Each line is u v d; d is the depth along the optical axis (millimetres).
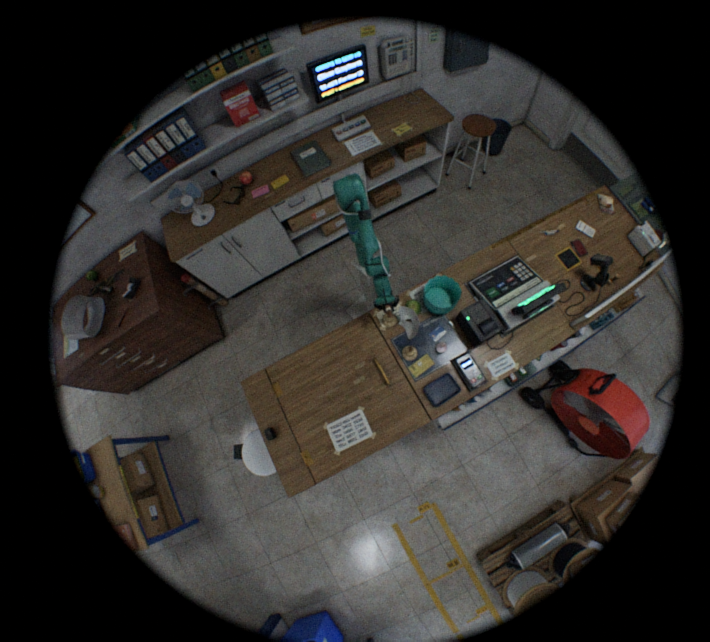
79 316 1592
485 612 1814
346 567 2029
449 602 1877
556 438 2117
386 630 1855
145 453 2223
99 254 1918
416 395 1478
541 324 1464
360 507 2143
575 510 1886
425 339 1508
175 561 2132
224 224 1884
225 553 2130
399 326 1543
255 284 2730
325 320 2583
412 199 2769
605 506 1641
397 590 1946
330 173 1926
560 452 2085
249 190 1942
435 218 2746
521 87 2452
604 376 1582
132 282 1810
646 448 1983
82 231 1661
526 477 2069
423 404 1423
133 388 2466
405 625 1855
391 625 1865
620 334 2264
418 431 2251
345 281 2665
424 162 2336
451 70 1919
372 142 1942
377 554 2036
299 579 2031
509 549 1829
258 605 1988
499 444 2159
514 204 2705
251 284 2615
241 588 2038
